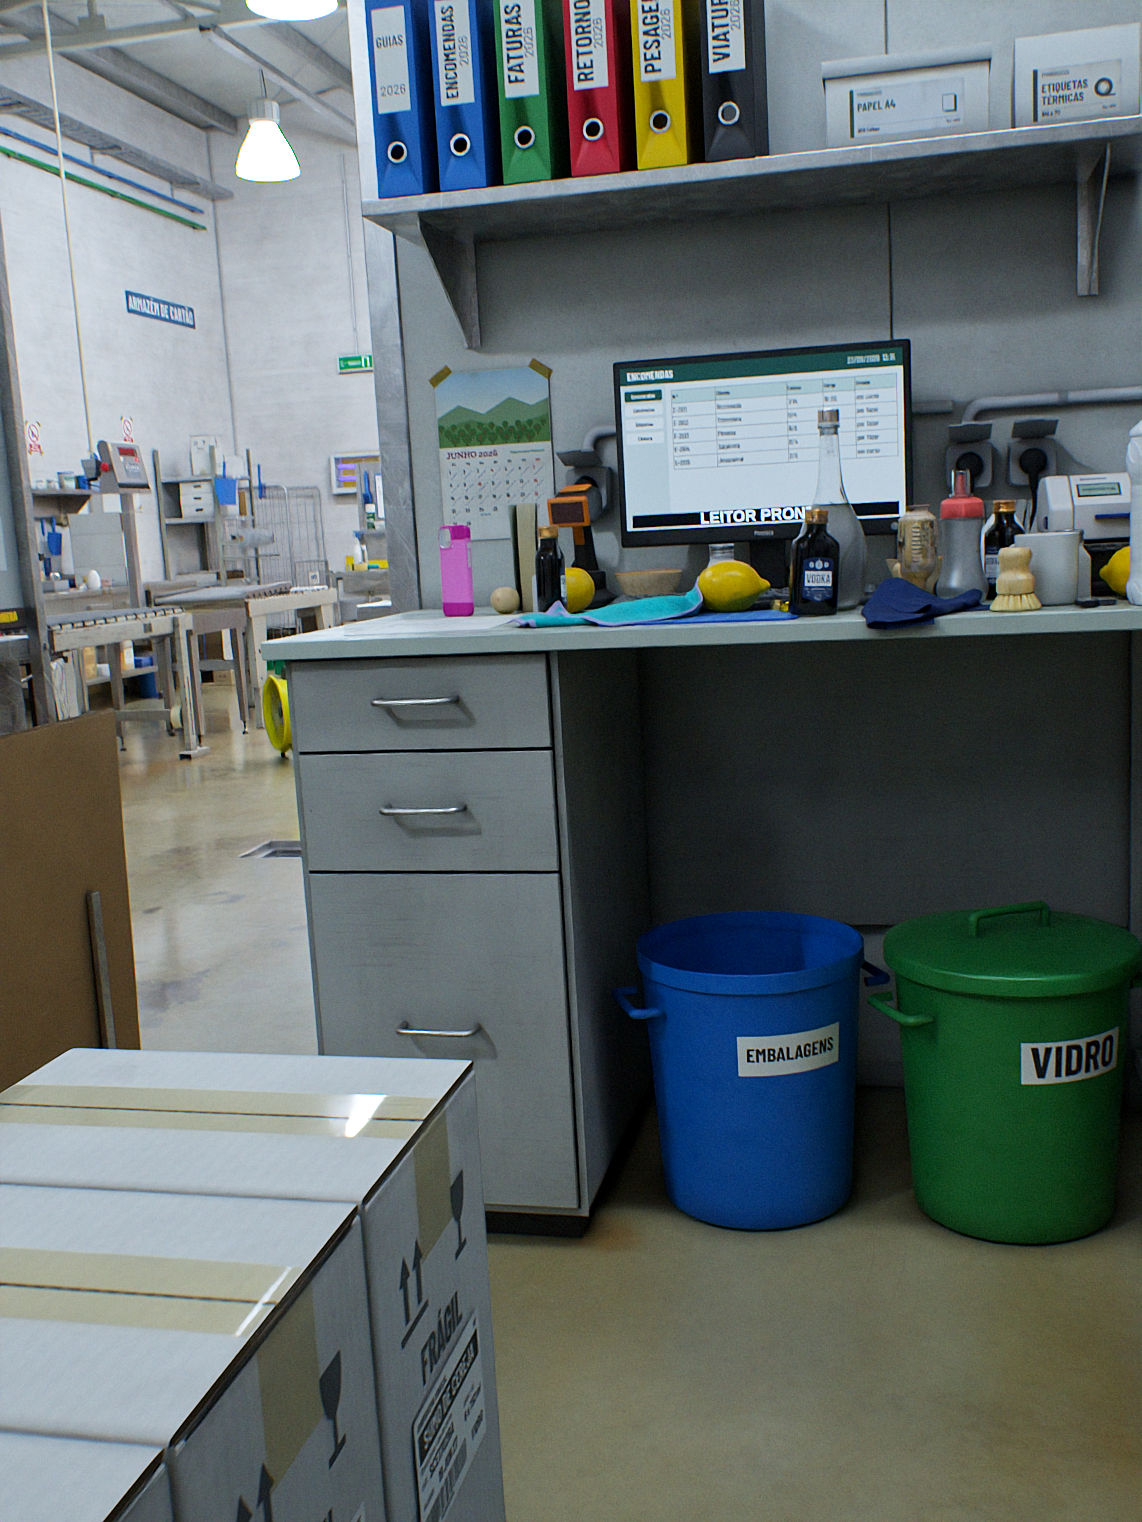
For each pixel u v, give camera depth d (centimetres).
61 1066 78.4
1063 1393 172.2
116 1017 265.2
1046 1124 202.1
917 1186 218.1
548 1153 210.4
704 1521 153.6
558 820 205.1
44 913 242.9
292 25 1073.4
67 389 1032.2
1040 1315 188.9
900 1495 155.9
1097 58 207.2
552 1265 208.5
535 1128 210.2
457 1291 72.6
